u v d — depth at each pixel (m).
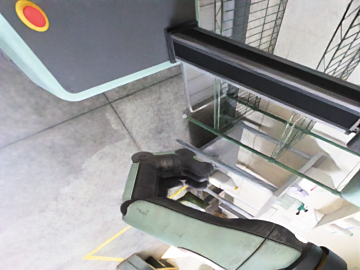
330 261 0.089
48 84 0.455
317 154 1.271
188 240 0.097
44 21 0.372
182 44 0.555
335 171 1.367
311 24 0.790
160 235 0.099
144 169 0.118
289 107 0.525
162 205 0.098
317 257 0.092
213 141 1.319
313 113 0.499
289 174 1.702
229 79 0.561
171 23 0.545
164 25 0.536
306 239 2.680
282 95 0.508
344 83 0.477
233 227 0.094
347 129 0.481
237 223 0.096
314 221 2.140
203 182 0.158
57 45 0.415
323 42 0.816
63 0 0.375
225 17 0.901
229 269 0.096
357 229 1.516
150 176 0.118
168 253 3.773
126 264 2.298
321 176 1.286
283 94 0.504
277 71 0.484
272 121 1.323
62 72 0.453
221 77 0.571
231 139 1.114
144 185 0.112
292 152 1.457
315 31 0.801
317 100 0.466
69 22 0.402
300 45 0.871
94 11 0.417
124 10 0.451
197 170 0.129
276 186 1.995
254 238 0.090
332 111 0.467
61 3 0.376
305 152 1.382
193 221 0.098
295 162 1.529
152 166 0.123
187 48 0.558
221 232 0.093
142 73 0.591
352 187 0.341
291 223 2.540
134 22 0.482
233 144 1.573
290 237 0.096
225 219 0.104
